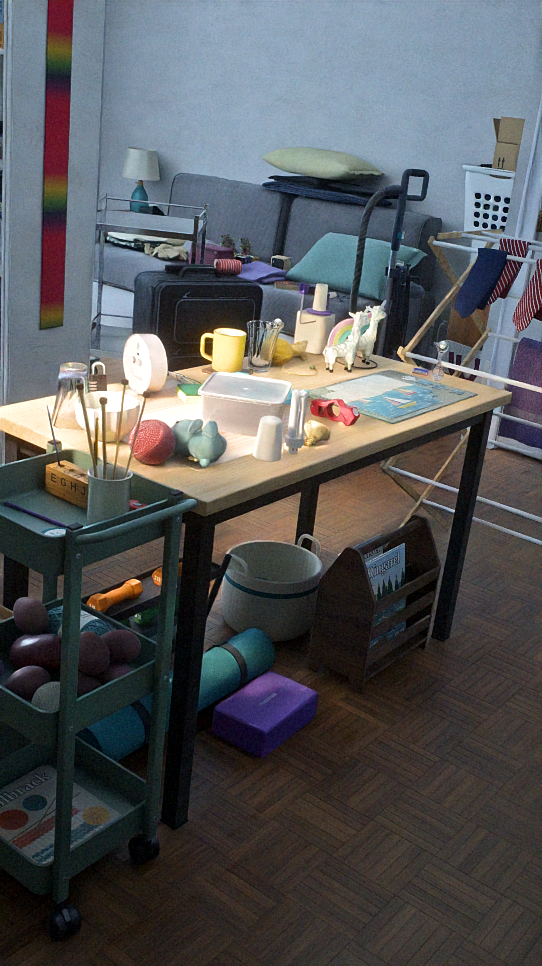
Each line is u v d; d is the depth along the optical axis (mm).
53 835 1872
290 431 1992
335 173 5535
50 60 3282
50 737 1632
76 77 3393
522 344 3313
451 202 5506
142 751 2276
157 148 6711
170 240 6108
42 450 2046
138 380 2273
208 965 1742
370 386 2537
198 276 4104
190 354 4026
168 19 6415
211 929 1817
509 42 5117
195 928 1815
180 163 6619
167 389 2343
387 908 1909
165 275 4046
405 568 2767
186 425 1904
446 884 1985
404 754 2370
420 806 2199
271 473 1902
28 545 1531
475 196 5011
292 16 5856
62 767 1648
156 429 1844
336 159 5551
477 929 1884
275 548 2957
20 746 2084
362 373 2679
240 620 2775
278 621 2748
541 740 2483
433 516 3525
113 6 6670
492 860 2063
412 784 2268
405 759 2352
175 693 1949
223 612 2848
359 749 2369
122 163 6935
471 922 1899
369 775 2282
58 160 3429
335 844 2058
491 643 2915
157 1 6436
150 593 2374
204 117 6413
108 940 1770
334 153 5622
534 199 4245
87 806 1956
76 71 3385
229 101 6266
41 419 2054
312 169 5622
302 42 5854
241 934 1814
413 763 2341
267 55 6020
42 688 1671
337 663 2614
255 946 1791
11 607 2224
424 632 2824
